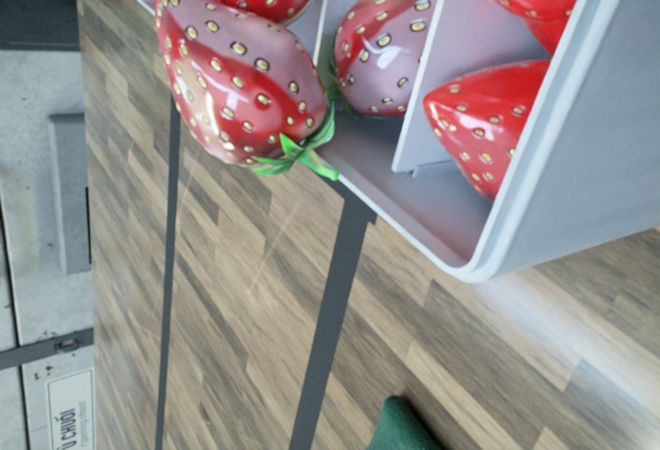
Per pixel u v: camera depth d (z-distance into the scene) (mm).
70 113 787
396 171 136
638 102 98
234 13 120
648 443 159
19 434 1008
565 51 82
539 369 184
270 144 121
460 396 215
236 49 114
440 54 123
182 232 434
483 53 131
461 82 112
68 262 861
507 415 198
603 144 98
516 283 185
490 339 198
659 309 150
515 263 104
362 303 257
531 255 106
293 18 137
